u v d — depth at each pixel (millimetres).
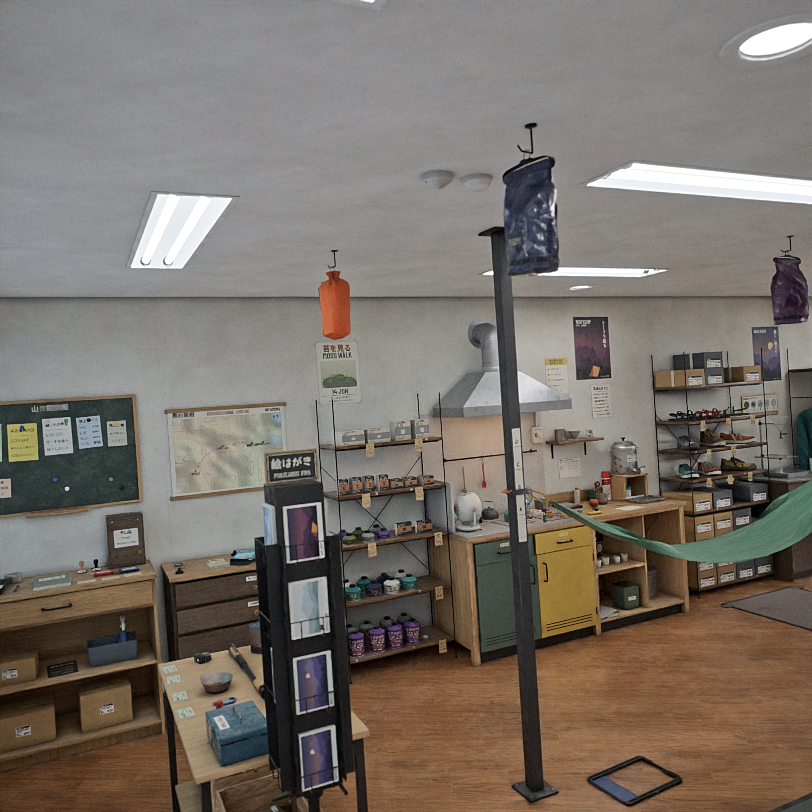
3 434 4024
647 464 6037
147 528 4349
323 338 4847
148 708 4108
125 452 4292
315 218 2739
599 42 1466
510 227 1879
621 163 2294
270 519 1886
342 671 1931
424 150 2051
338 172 2200
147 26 1293
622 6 1331
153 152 1927
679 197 2779
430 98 1691
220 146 1914
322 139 1912
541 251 1834
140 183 2182
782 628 4966
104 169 2036
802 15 1400
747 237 3696
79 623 4160
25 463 4067
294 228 2876
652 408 6072
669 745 3488
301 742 1867
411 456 5108
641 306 6043
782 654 4513
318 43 1395
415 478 4795
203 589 4042
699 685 4140
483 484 5311
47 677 3791
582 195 2656
